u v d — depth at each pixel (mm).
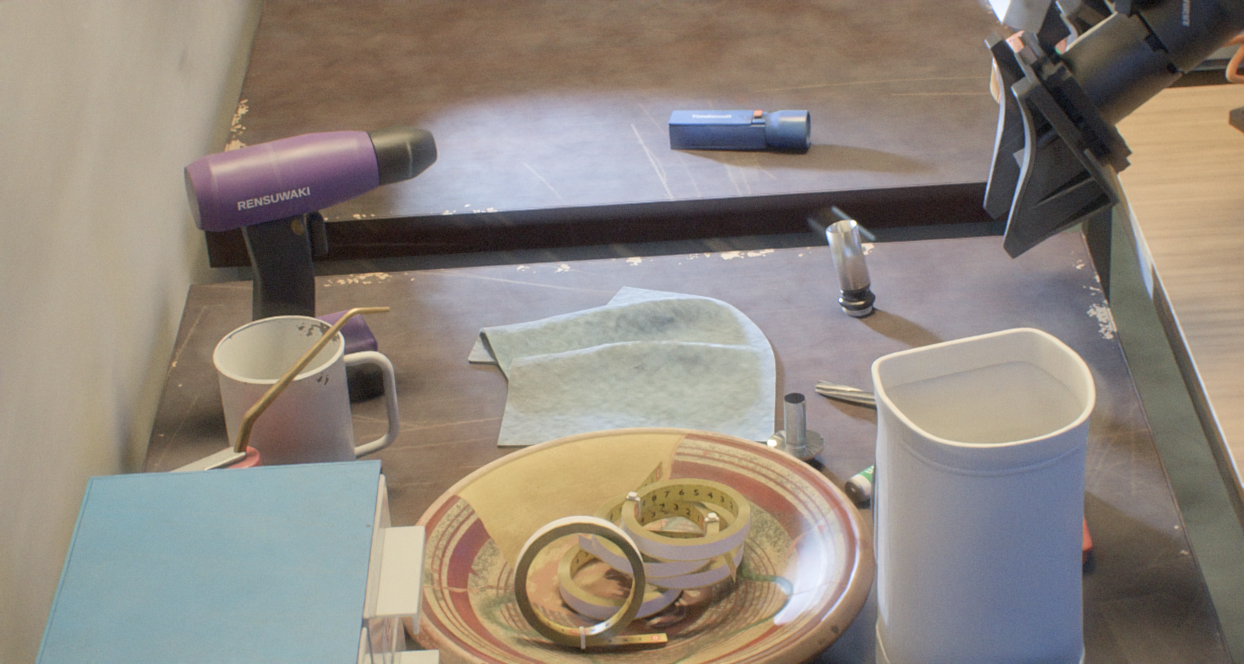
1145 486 1912
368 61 2645
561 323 2121
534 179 2396
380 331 2174
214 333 2189
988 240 2244
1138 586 1808
